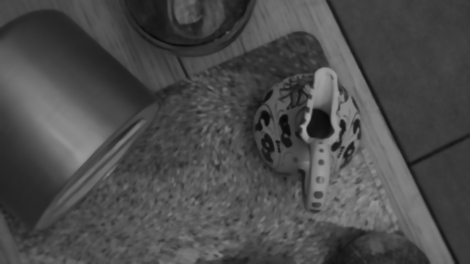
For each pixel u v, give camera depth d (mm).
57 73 394
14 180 392
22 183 390
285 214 502
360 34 1413
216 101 505
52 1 509
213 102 505
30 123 384
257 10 509
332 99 387
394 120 1407
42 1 509
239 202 502
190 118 504
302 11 509
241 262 501
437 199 1402
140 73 507
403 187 505
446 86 1410
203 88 505
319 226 502
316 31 509
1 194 405
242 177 503
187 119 504
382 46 1412
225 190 502
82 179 428
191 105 505
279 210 502
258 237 501
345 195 503
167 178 503
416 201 504
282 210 502
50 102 387
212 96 505
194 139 504
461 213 1401
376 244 462
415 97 1409
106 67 417
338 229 502
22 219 411
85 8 509
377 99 1411
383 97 1408
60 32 413
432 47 1412
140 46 508
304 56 506
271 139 443
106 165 486
